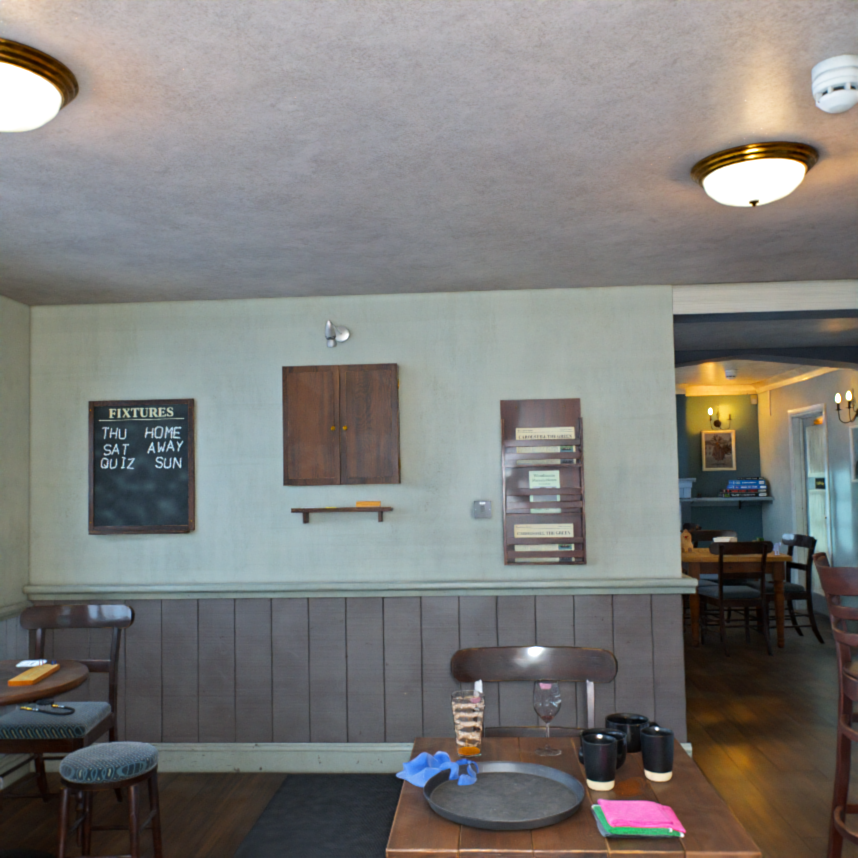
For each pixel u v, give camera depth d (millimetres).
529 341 4282
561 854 1588
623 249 3573
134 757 3030
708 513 10112
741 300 4225
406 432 4300
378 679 4248
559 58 1931
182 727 4300
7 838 3505
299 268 3788
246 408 4359
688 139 2412
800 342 6233
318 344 4351
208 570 4330
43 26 1755
